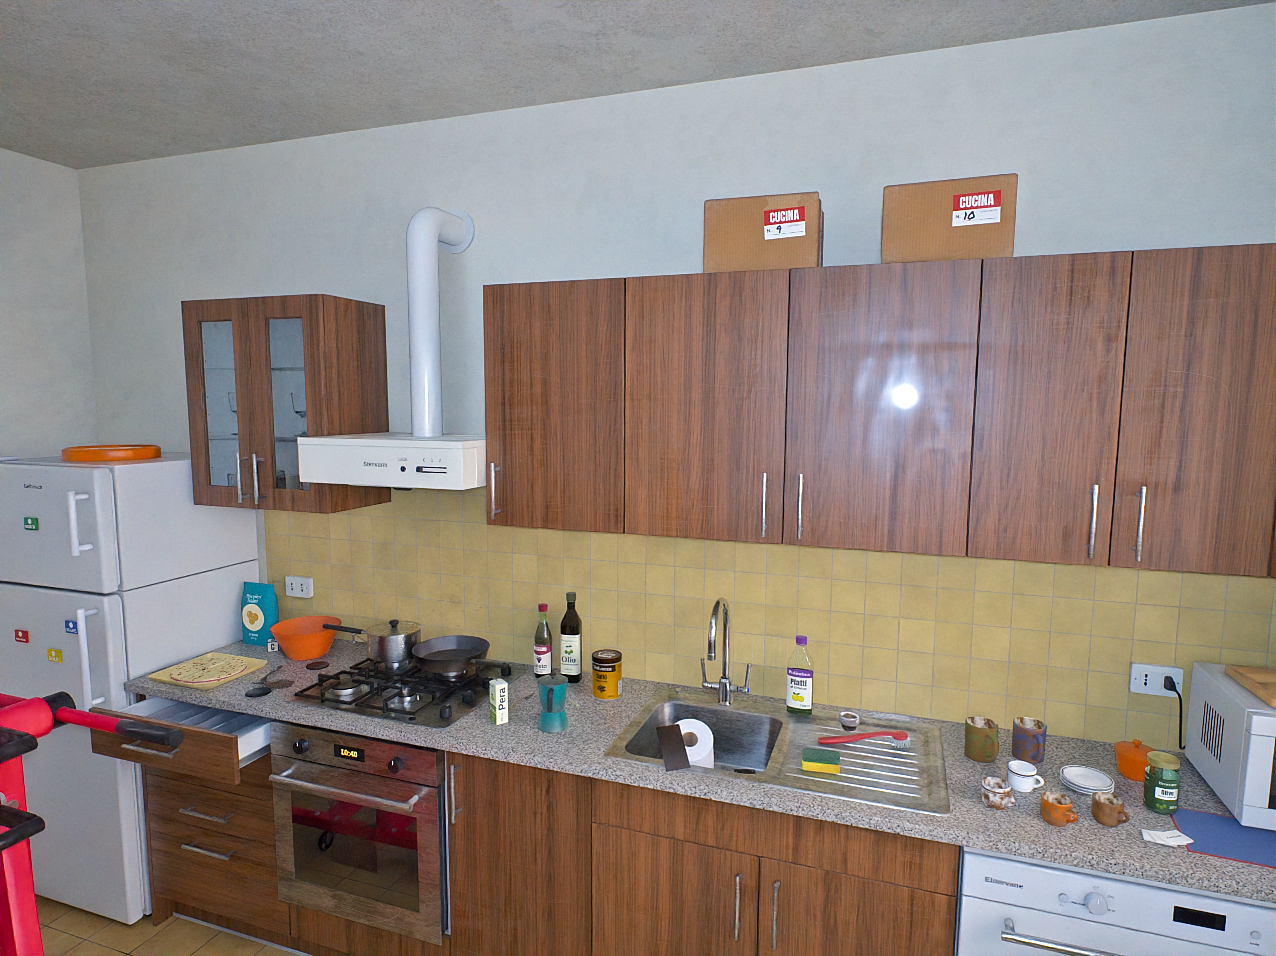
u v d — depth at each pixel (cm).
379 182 267.3
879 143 211.6
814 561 229.4
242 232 290.0
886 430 187.1
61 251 310.9
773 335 193.9
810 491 194.9
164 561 262.0
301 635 262.8
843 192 216.2
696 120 227.9
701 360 200.9
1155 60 188.5
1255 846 159.2
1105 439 171.5
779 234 196.4
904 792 181.0
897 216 187.0
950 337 180.0
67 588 248.6
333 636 273.6
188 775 248.0
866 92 211.4
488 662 239.5
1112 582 203.2
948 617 218.2
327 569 292.7
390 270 269.6
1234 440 163.4
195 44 203.7
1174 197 190.2
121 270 313.2
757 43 201.5
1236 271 160.1
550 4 182.2
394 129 263.0
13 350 295.7
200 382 260.6
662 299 202.7
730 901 187.9
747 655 239.6
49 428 309.4
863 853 175.4
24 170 296.7
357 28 194.4
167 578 263.4
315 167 275.7
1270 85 181.5
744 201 198.3
